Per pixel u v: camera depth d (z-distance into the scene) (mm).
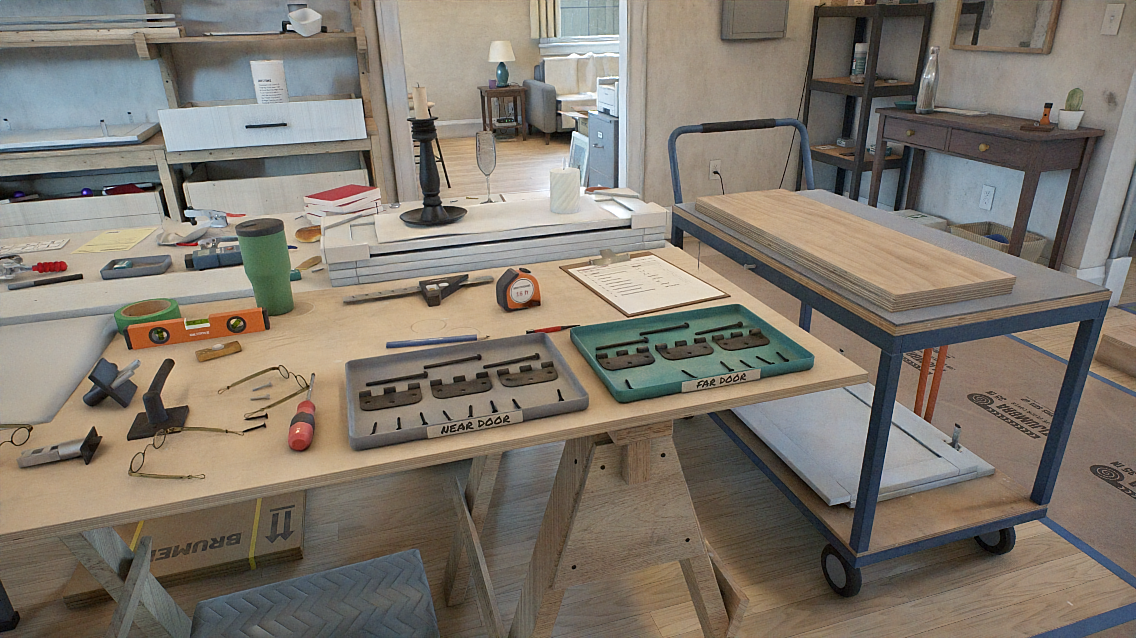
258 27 3353
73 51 3178
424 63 7817
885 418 1426
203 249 1716
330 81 3529
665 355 1152
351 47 3500
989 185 3543
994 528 1671
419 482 2161
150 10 3115
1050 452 1645
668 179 4270
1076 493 2042
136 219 2994
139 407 1050
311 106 3001
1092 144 2981
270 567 1841
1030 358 2819
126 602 1340
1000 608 1662
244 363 1177
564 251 1685
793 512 1993
